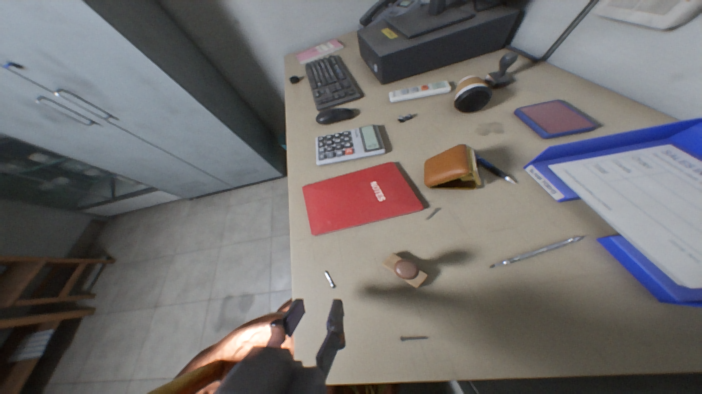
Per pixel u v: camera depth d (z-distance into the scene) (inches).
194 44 35.69
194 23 33.19
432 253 11.27
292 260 13.33
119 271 55.14
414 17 21.53
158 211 66.19
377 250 12.20
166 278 49.40
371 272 11.56
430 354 8.91
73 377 41.22
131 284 51.32
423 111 18.36
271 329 7.45
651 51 12.06
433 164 12.62
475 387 10.78
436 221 12.24
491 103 16.65
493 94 17.19
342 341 7.01
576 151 11.21
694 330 7.38
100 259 60.18
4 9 19.62
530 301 9.03
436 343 9.07
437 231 11.89
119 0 23.81
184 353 38.03
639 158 10.36
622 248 8.69
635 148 10.88
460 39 18.95
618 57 13.47
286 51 38.89
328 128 20.82
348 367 9.41
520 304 9.06
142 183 52.29
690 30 10.59
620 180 10.04
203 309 42.10
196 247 52.59
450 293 9.99
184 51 32.33
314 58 32.88
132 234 62.92
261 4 32.00
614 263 9.00
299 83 29.16
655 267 8.07
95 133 34.68
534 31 17.96
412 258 11.40
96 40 22.76
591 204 9.85
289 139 21.59
